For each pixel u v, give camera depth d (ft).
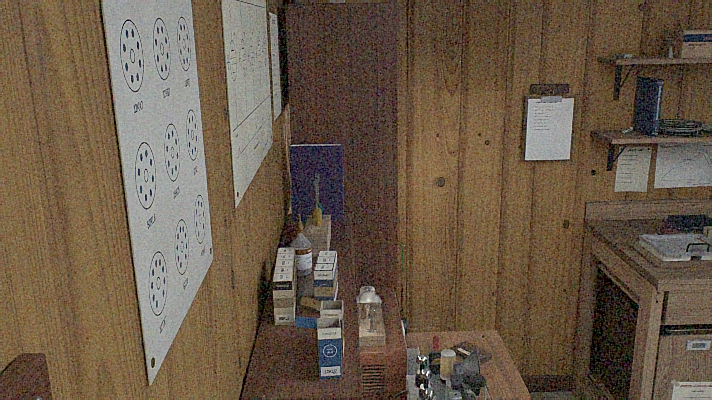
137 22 1.819
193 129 2.483
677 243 8.249
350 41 6.313
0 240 1.079
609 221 9.558
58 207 1.327
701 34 8.417
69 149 1.367
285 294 4.168
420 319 10.025
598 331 10.197
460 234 9.684
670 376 7.986
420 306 9.965
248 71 4.042
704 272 7.610
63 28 1.352
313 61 6.352
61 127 1.330
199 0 2.692
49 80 1.281
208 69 2.843
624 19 8.906
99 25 1.557
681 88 9.198
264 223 4.769
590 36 8.964
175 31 2.244
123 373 1.665
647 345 7.771
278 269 4.334
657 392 8.041
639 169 9.492
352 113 6.505
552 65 9.039
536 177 9.486
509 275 9.881
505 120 9.230
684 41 8.443
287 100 7.147
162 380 2.018
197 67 2.622
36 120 1.225
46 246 1.246
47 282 1.246
